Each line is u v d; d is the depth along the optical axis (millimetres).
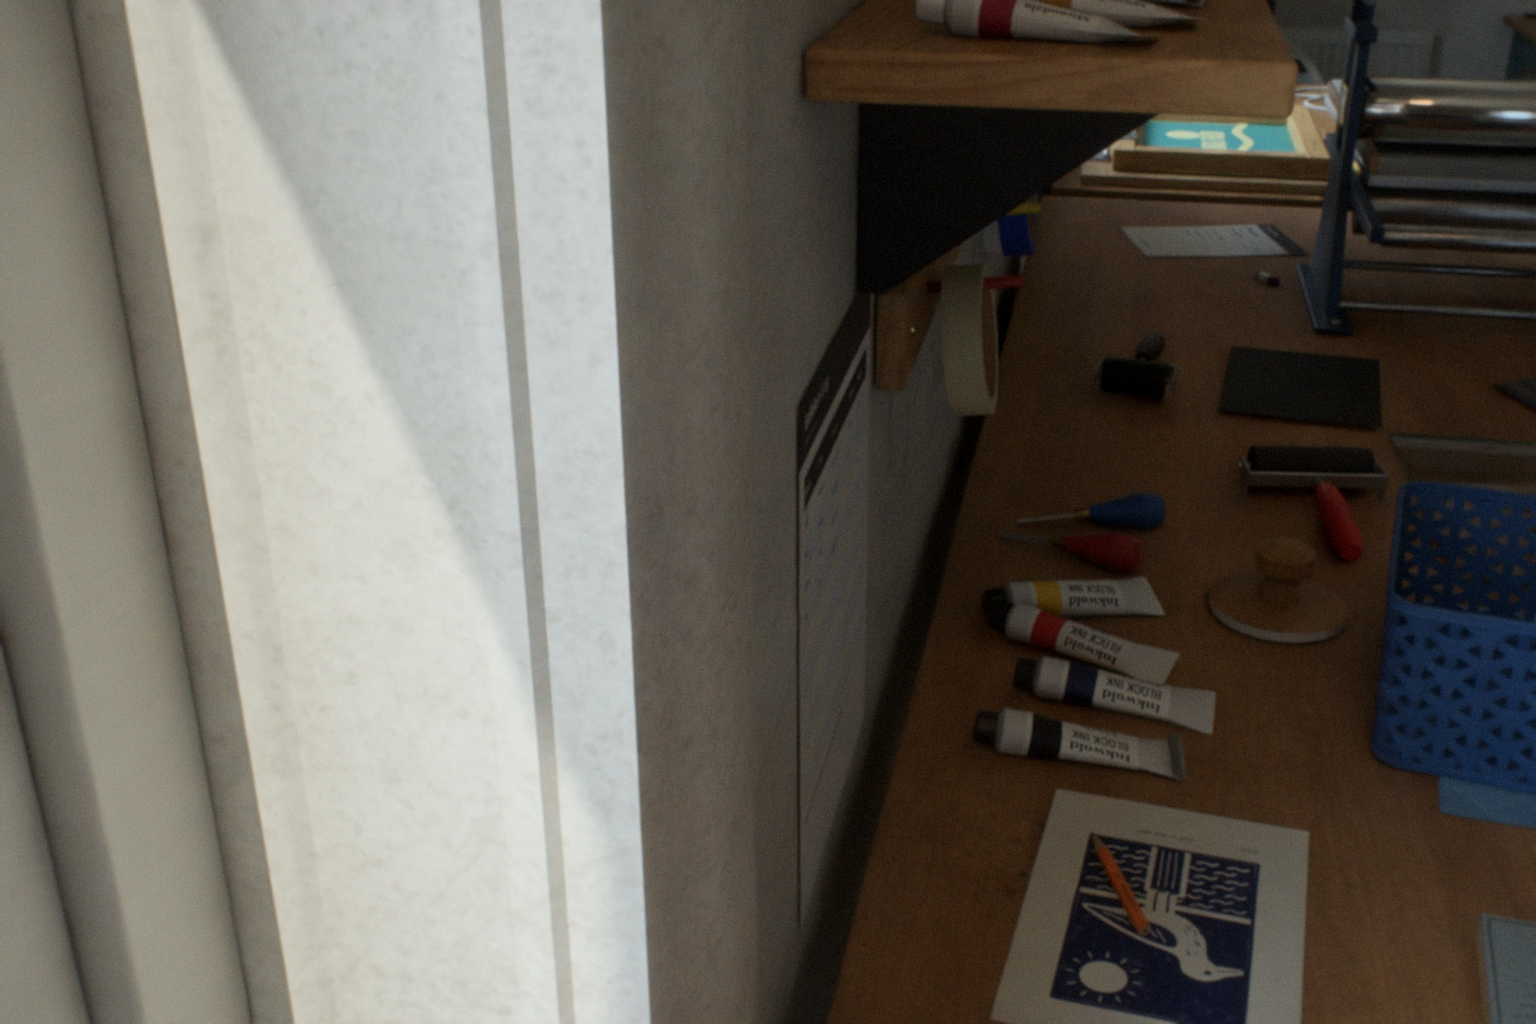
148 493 455
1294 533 1323
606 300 411
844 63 671
